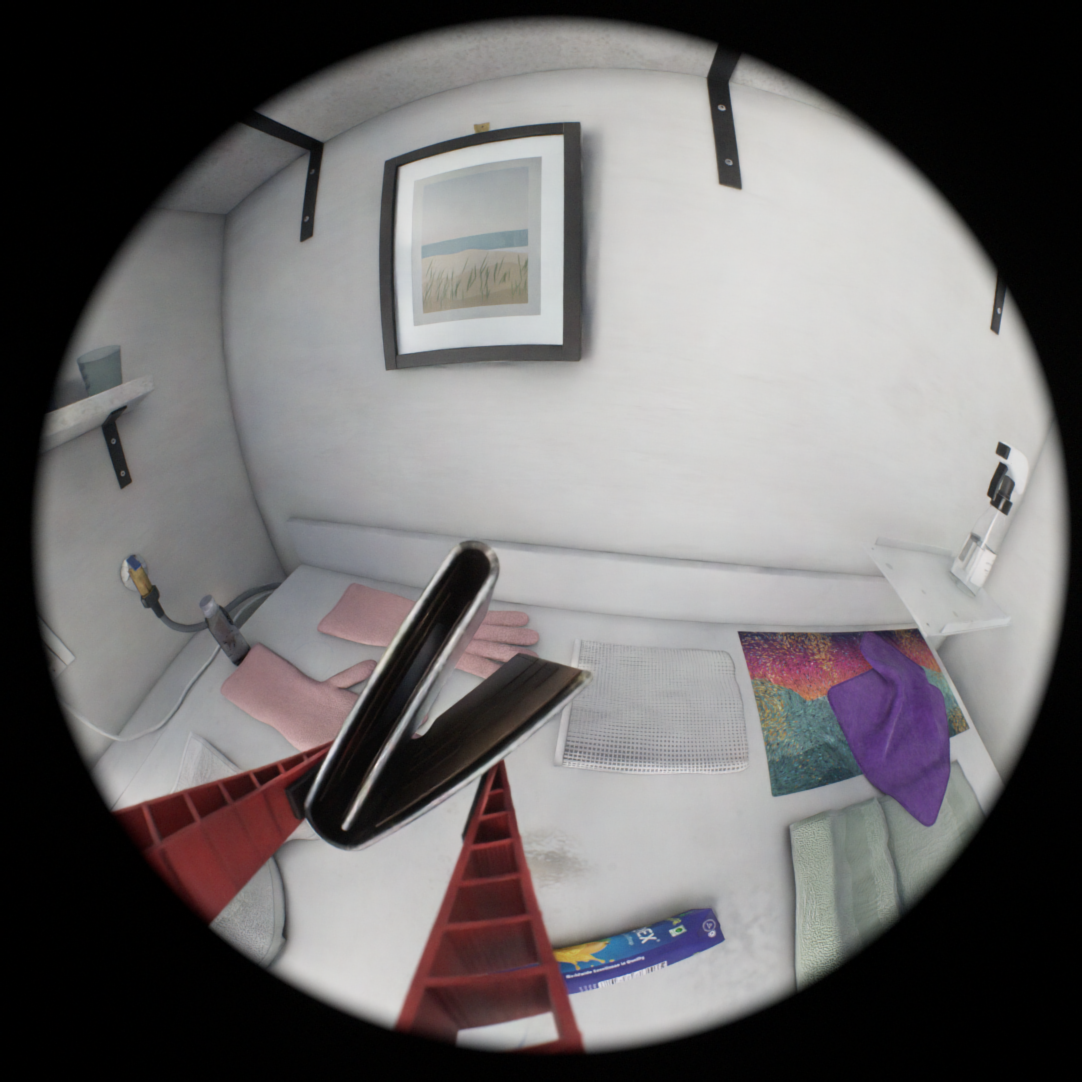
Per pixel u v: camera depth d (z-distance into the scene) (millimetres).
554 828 219
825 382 257
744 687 335
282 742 247
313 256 255
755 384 281
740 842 183
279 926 71
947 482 248
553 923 138
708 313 256
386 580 492
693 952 83
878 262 153
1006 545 222
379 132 153
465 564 85
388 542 449
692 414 313
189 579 337
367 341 319
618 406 324
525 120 154
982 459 201
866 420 261
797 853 142
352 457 406
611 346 293
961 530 269
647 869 178
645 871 177
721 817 210
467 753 69
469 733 84
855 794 179
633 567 401
